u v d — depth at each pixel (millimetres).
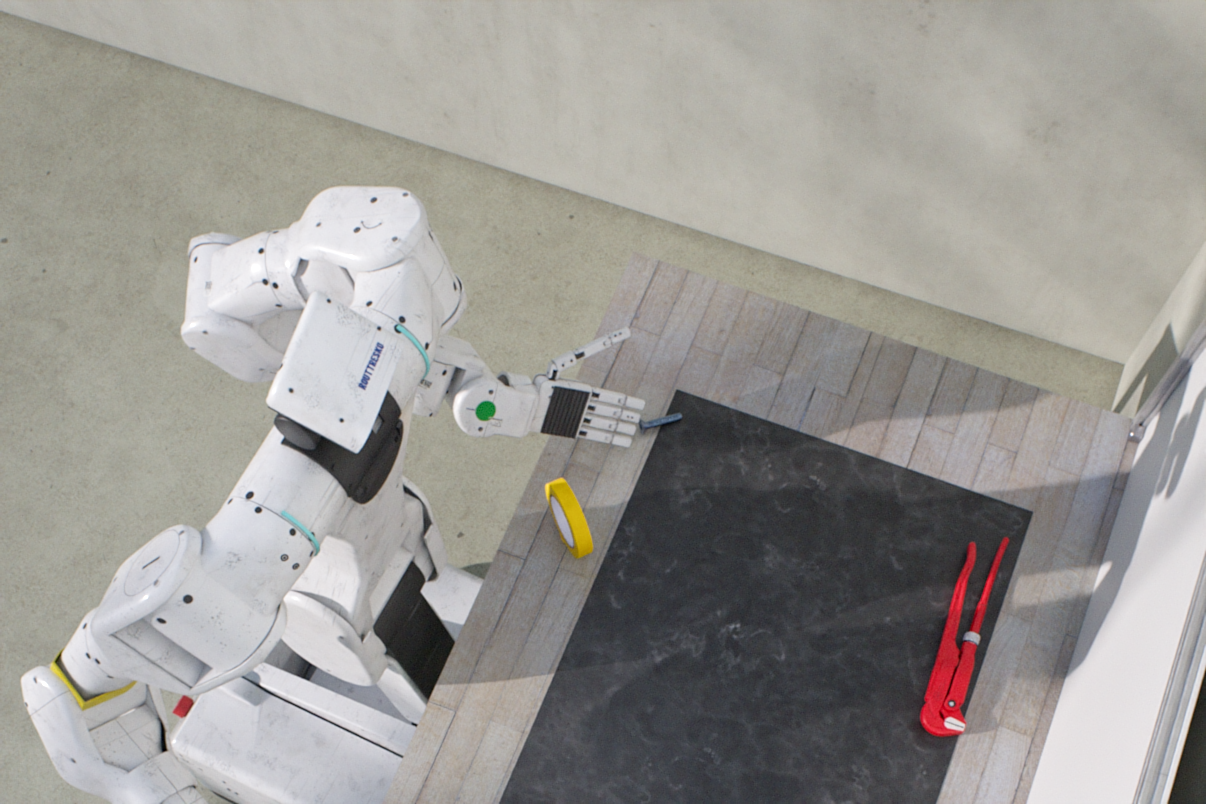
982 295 2774
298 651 1802
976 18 2181
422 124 2903
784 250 2862
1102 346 2787
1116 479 1943
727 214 2822
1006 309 2787
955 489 1935
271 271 1440
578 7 2453
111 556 2676
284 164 2943
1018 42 2194
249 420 2764
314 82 2902
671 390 1980
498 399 1743
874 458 1949
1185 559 1460
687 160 2717
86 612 2641
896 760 1819
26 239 2884
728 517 1921
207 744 2169
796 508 1925
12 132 2962
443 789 1806
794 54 2377
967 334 2831
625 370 1989
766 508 1925
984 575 1897
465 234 2894
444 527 2698
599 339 1810
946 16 2197
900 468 1944
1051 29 2151
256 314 1499
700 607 1881
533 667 1856
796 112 2499
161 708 1536
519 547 1907
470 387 1718
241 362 1579
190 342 1536
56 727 1462
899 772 1815
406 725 2113
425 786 1807
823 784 1809
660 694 1844
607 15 2446
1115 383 2800
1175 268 2521
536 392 1780
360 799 2144
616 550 1905
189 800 1506
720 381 1985
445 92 2785
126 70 3012
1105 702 1577
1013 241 2604
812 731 1830
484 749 1822
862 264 2816
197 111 2981
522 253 2881
